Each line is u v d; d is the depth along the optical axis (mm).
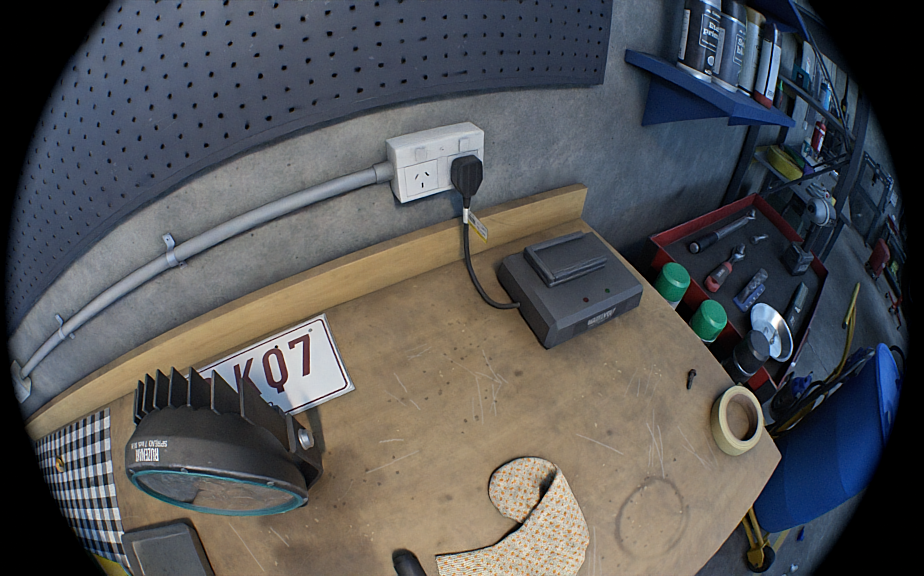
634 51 425
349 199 433
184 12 143
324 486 335
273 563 258
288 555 269
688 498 303
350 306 507
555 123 498
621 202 743
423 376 435
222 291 416
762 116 374
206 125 251
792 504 554
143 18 110
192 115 233
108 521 192
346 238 474
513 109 448
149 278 312
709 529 265
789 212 997
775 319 519
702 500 296
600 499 323
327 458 358
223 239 350
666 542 270
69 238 188
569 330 442
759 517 728
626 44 426
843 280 1827
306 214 415
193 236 340
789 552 560
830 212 464
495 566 271
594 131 546
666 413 387
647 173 714
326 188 383
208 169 300
